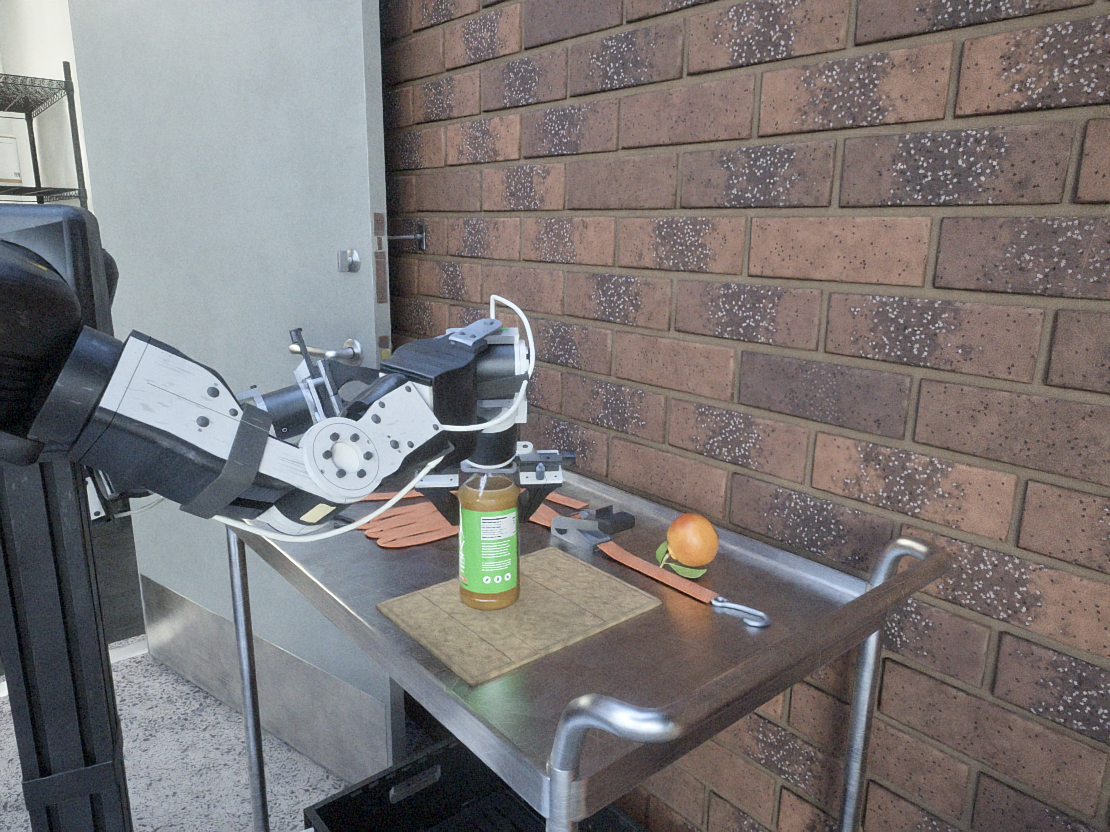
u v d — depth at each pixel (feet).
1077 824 2.562
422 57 4.904
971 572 2.712
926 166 2.634
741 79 3.141
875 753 3.107
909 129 2.681
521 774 1.920
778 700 3.451
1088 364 2.349
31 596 1.857
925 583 2.400
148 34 5.394
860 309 2.889
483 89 4.465
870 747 3.121
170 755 5.949
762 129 3.098
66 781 1.981
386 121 5.364
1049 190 2.365
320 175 4.601
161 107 5.466
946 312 2.652
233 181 5.124
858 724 2.926
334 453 1.660
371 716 5.313
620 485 4.079
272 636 5.899
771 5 2.993
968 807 2.862
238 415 1.552
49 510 1.860
